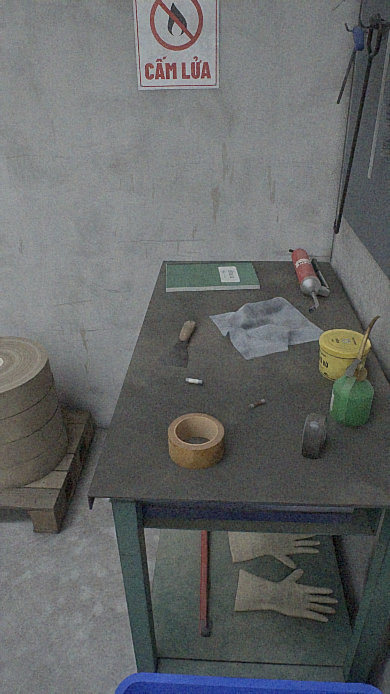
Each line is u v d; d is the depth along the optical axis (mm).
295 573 1403
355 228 1392
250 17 1453
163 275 1672
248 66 1519
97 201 1763
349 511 942
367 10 1278
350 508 938
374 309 1280
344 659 1208
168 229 1799
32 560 1687
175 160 1676
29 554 1708
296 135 1611
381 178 1160
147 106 1595
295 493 827
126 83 1565
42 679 1352
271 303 1385
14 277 1935
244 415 1011
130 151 1670
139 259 1865
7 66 1559
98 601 1554
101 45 1514
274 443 935
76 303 1976
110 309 1981
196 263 1725
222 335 1303
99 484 853
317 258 1819
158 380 1126
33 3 1467
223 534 1543
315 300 1397
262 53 1499
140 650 1129
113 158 1685
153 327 1349
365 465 880
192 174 1696
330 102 1555
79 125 1637
